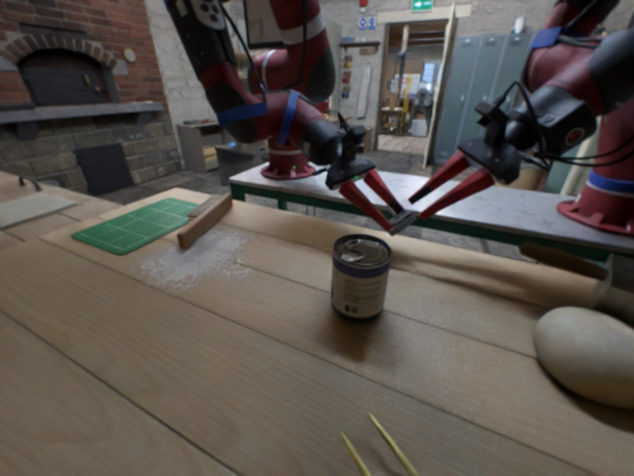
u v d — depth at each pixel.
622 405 0.260
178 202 0.722
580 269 0.394
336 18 4.751
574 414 0.265
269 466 0.227
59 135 2.696
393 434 0.249
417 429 0.253
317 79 0.688
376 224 2.554
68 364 0.307
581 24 0.445
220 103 0.472
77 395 0.276
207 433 0.248
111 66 2.963
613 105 0.366
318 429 0.252
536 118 0.360
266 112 0.501
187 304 0.393
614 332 0.276
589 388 0.266
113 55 2.971
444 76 4.147
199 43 0.446
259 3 0.804
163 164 3.748
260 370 0.304
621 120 0.573
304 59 0.649
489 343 0.339
